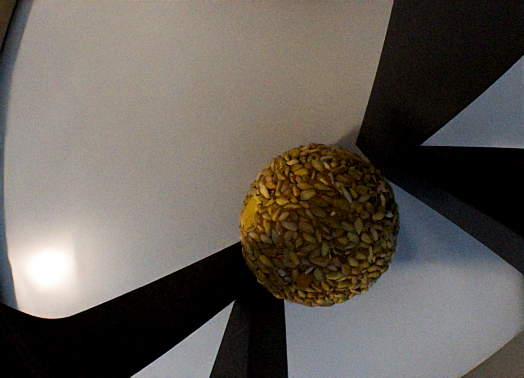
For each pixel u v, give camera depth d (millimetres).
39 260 92
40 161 89
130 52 81
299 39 74
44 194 89
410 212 73
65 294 91
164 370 87
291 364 80
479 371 171
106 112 83
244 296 58
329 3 72
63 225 88
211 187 80
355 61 73
